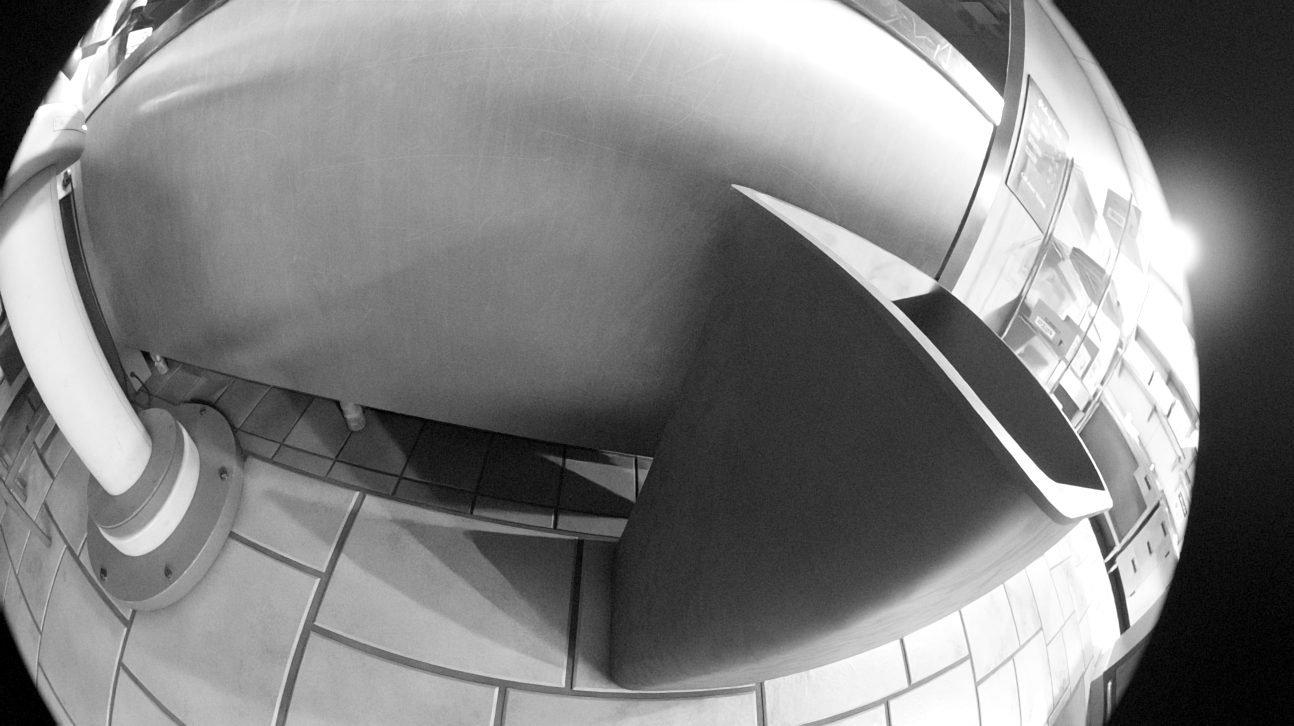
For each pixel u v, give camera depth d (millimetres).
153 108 178
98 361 248
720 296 310
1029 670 333
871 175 294
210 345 527
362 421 735
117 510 287
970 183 251
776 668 258
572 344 493
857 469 124
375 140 316
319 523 566
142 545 322
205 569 406
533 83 282
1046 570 629
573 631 536
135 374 593
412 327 488
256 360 547
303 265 421
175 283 423
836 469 138
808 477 158
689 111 291
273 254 406
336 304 465
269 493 573
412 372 543
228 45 172
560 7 224
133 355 574
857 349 133
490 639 499
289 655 380
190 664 275
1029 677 313
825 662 293
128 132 178
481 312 468
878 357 119
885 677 466
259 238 386
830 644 169
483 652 481
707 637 227
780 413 194
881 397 116
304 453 663
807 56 223
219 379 739
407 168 342
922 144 247
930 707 383
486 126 313
